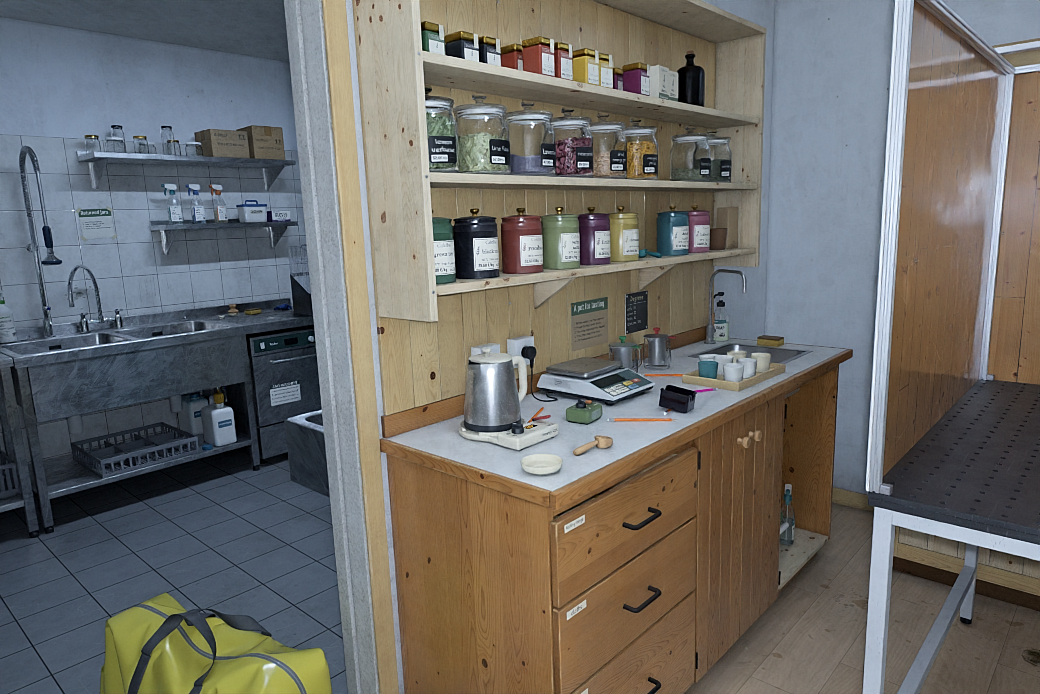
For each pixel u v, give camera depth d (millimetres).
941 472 1484
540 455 1541
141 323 4216
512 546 1511
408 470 1735
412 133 1517
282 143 4501
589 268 2020
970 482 1425
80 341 3861
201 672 1860
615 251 2245
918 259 1513
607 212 2384
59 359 3328
